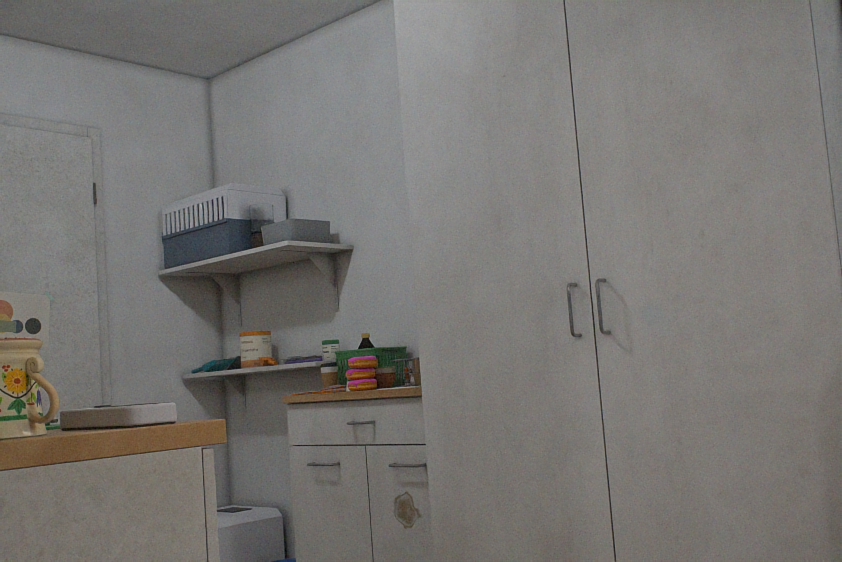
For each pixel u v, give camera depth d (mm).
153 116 4247
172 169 4287
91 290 3891
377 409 3063
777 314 2014
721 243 2103
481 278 2568
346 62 3839
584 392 2337
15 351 975
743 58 2078
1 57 3760
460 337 2614
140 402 4027
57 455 940
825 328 1946
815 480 1953
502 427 2508
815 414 1956
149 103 4240
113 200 4049
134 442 1004
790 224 2000
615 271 2285
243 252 3718
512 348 2492
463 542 2590
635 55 2262
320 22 3888
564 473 2372
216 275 4218
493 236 2543
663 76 2210
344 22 3852
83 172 3929
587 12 2357
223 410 4333
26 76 3827
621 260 2275
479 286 2572
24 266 3695
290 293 4047
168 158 4278
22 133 3755
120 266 4035
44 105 3869
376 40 3722
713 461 2105
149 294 4122
